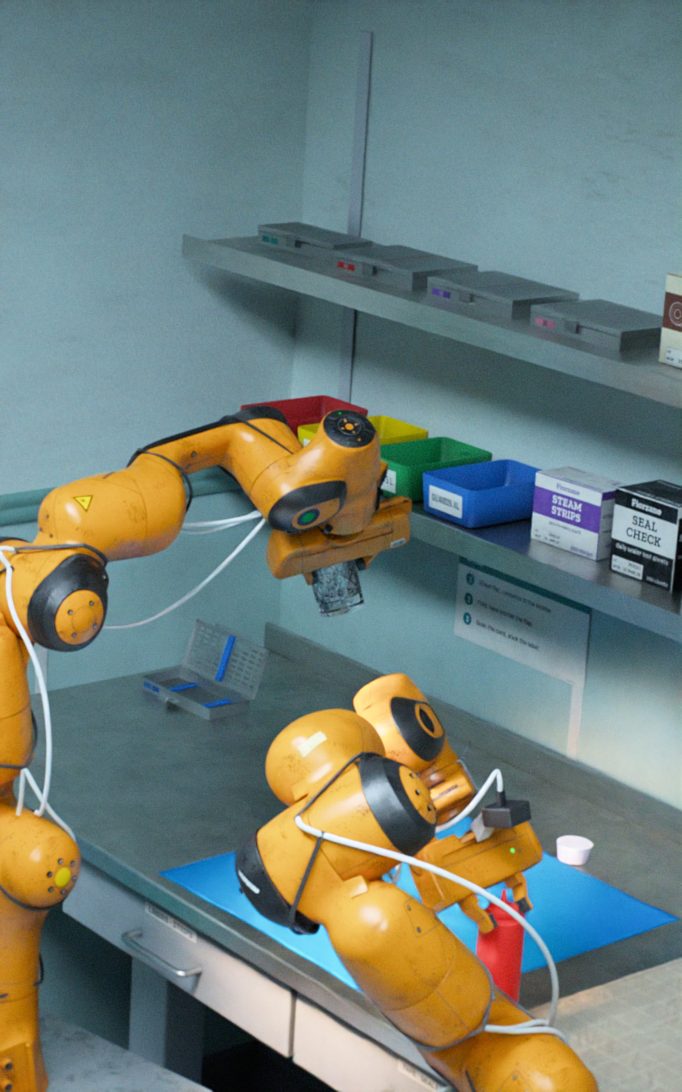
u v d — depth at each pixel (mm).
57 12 4008
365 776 2677
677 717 3874
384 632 4382
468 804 3145
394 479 3957
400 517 3594
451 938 2698
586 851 3695
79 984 4525
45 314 4135
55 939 4466
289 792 2751
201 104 4223
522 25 3937
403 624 4340
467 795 3094
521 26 3939
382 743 2871
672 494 3640
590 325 3597
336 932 2658
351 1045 3293
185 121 4211
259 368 4436
